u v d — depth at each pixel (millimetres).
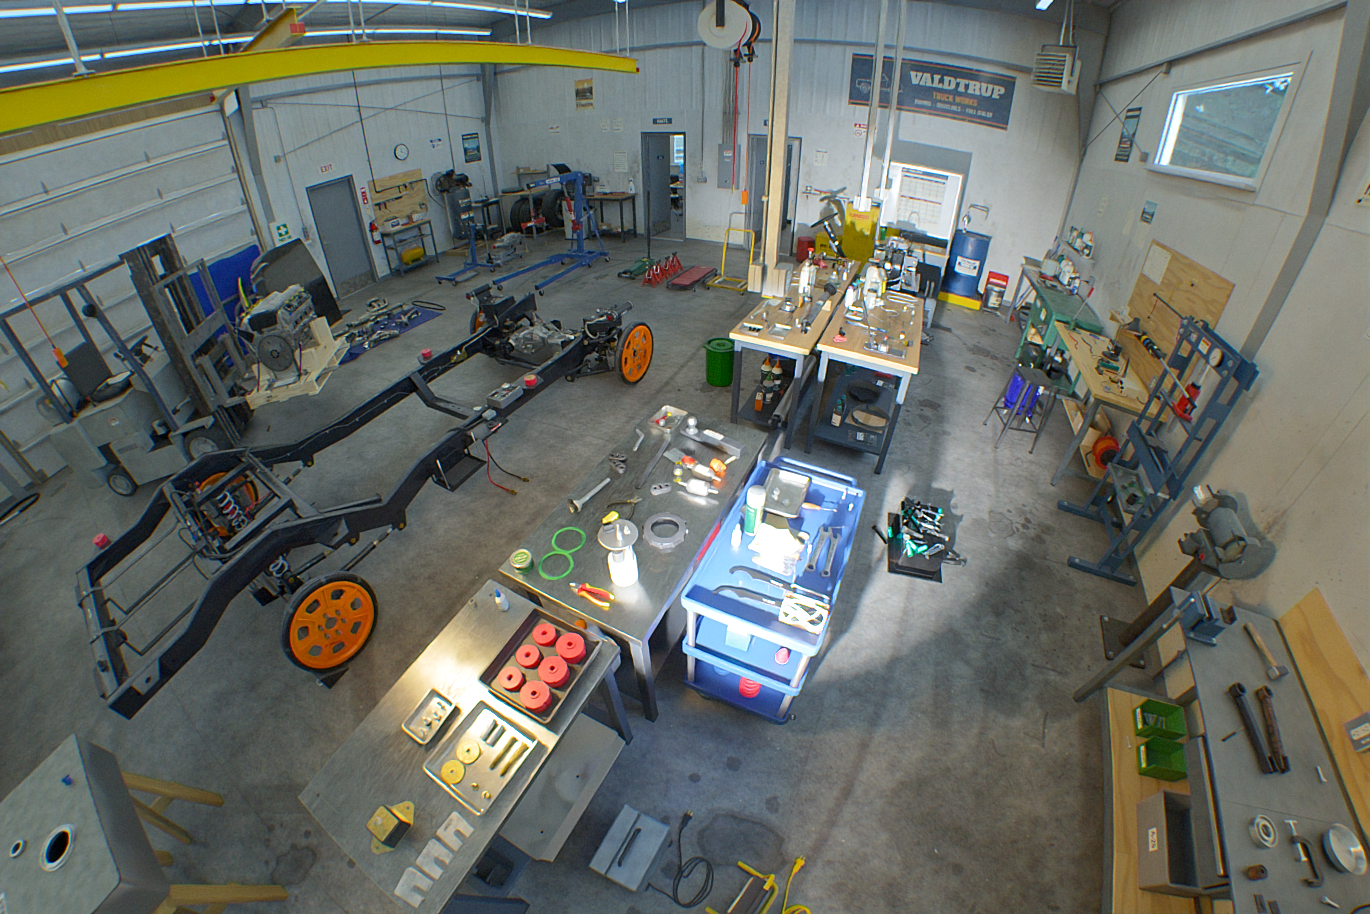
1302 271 1232
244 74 1335
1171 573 2029
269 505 2954
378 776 992
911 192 4619
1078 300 4146
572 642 1326
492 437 3628
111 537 1708
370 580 2501
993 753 1742
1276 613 1172
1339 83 797
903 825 1552
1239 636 1138
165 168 3481
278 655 2028
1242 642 1116
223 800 1365
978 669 2092
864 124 5897
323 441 2995
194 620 1408
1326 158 975
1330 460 1041
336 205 6167
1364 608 771
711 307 5720
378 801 938
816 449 3518
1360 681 705
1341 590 882
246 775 1489
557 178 6096
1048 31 3921
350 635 2055
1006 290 6353
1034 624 2263
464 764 1053
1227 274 1838
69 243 2754
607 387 4205
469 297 4236
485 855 1242
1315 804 629
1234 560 1347
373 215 6803
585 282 6560
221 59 1208
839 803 1655
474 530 2857
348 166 5997
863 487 3190
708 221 7978
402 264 7673
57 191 2451
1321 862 516
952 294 6253
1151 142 2745
